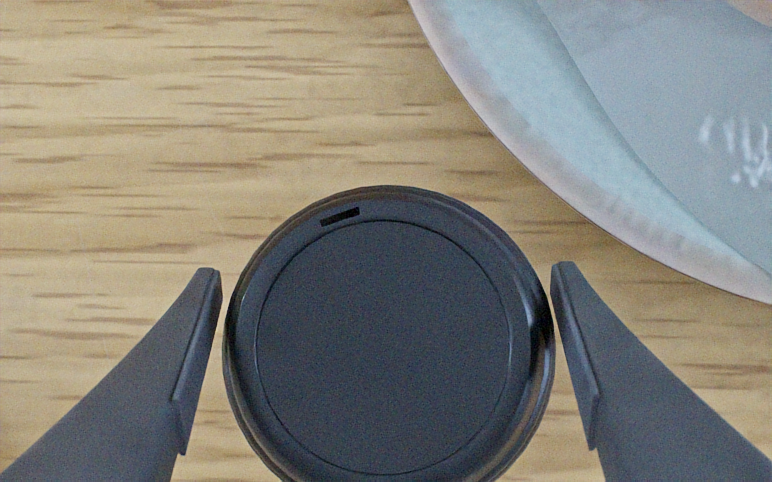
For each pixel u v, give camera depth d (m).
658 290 0.292
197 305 0.194
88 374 0.303
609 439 0.158
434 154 0.303
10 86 0.317
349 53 0.309
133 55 0.315
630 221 0.248
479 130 0.303
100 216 0.309
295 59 0.310
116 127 0.312
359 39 0.309
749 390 0.286
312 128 0.307
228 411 0.298
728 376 0.287
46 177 0.312
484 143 0.302
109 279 0.306
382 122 0.305
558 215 0.297
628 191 0.252
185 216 0.307
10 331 0.306
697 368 0.288
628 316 0.292
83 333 0.304
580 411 0.177
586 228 0.296
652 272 0.293
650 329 0.291
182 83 0.312
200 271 0.207
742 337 0.289
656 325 0.291
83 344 0.304
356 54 0.309
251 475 0.295
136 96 0.313
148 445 0.156
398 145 0.304
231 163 0.308
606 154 0.256
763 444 0.284
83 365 0.303
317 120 0.307
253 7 0.314
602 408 0.164
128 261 0.306
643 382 0.166
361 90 0.307
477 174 0.301
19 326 0.306
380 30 0.309
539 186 0.299
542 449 0.289
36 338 0.305
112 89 0.314
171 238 0.306
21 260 0.309
